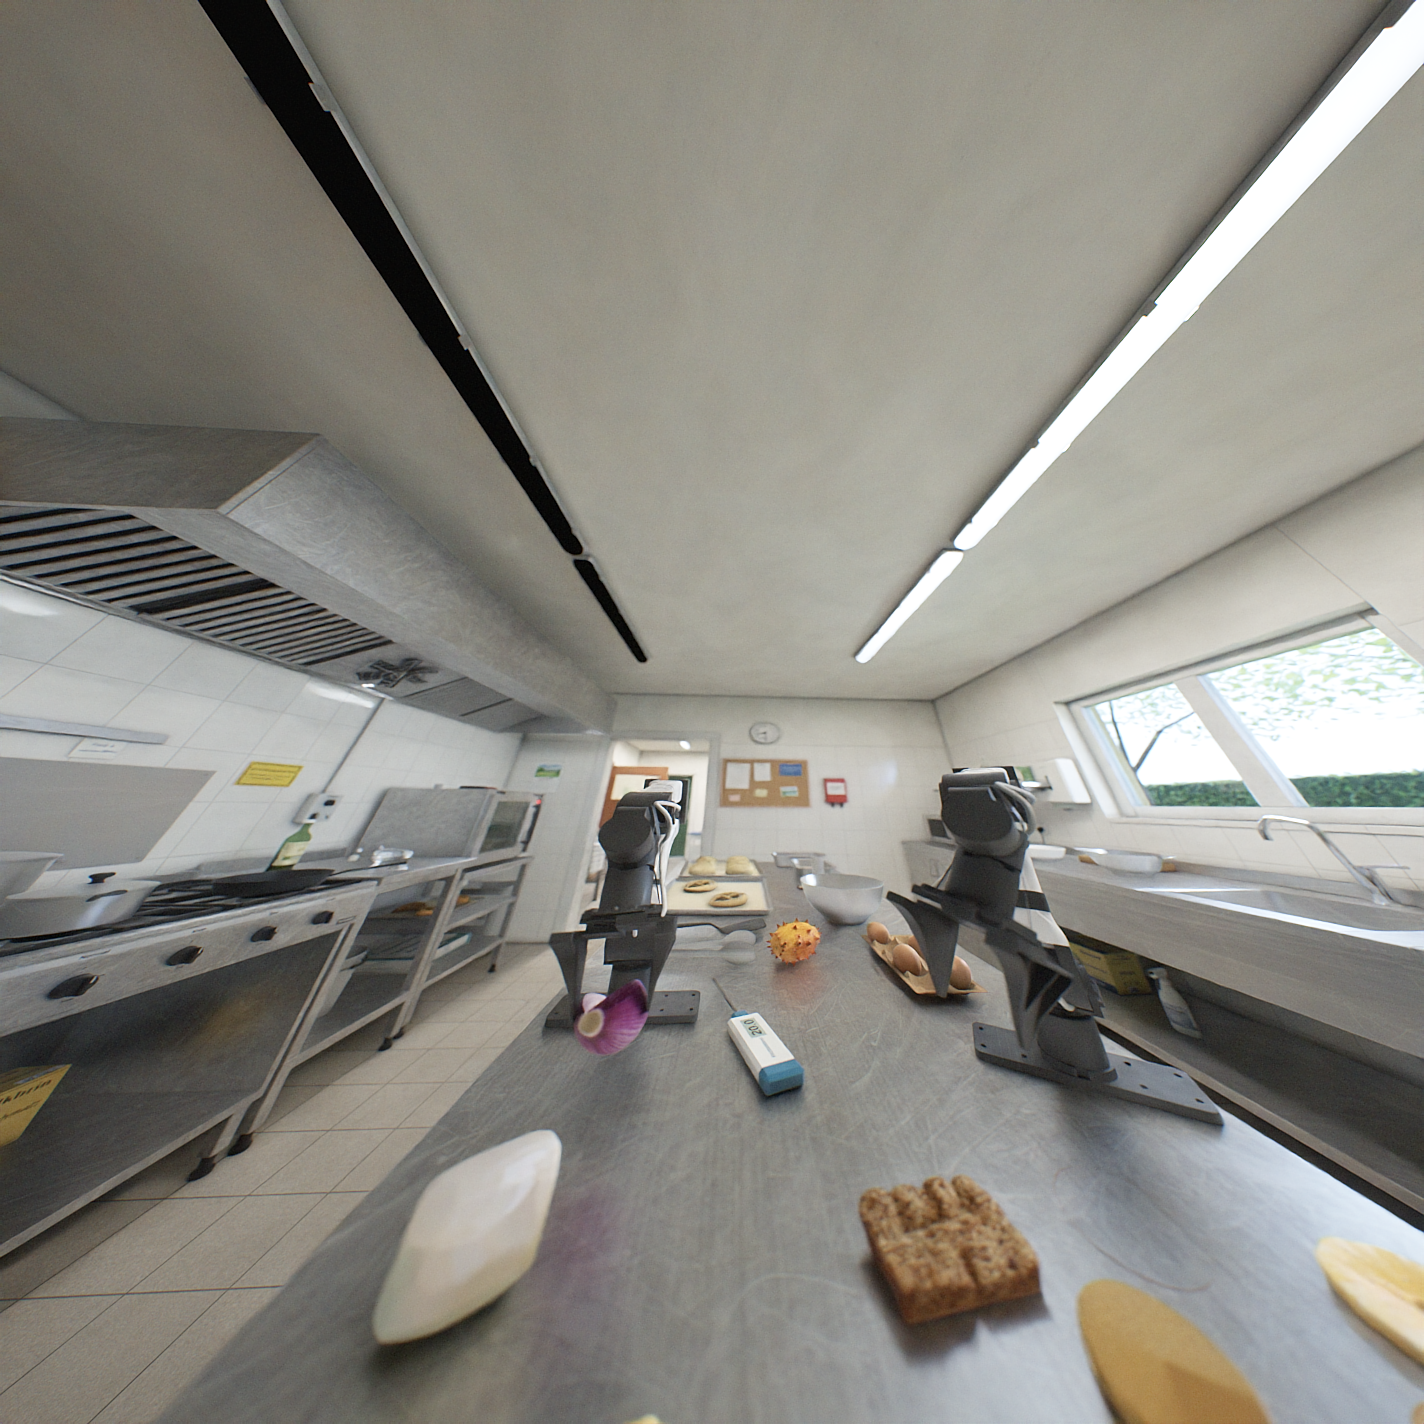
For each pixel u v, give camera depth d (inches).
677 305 32.38
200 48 21.51
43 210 27.49
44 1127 36.08
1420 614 43.59
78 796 43.20
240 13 19.35
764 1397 6.79
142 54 21.70
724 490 51.37
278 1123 43.73
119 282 31.28
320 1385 6.88
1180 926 46.28
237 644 55.02
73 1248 31.38
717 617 86.15
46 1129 35.87
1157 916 48.80
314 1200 35.34
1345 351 35.16
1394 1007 31.25
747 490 51.33
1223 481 49.21
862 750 137.46
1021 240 28.48
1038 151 24.61
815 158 24.96
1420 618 43.58
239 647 55.44
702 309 32.63
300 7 20.37
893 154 24.78
